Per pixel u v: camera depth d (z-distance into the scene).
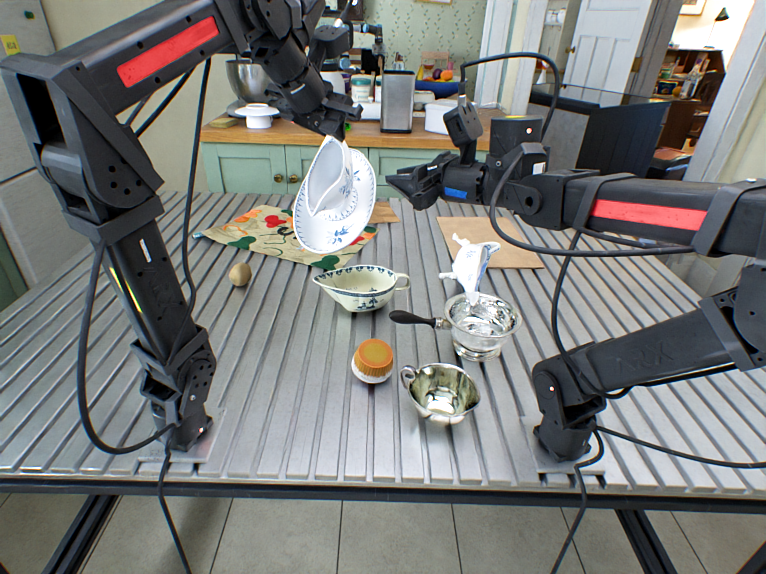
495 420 0.658
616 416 0.656
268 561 1.193
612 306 0.908
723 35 5.092
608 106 2.132
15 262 1.817
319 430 0.633
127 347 0.757
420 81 2.107
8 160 1.696
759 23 1.921
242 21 0.471
